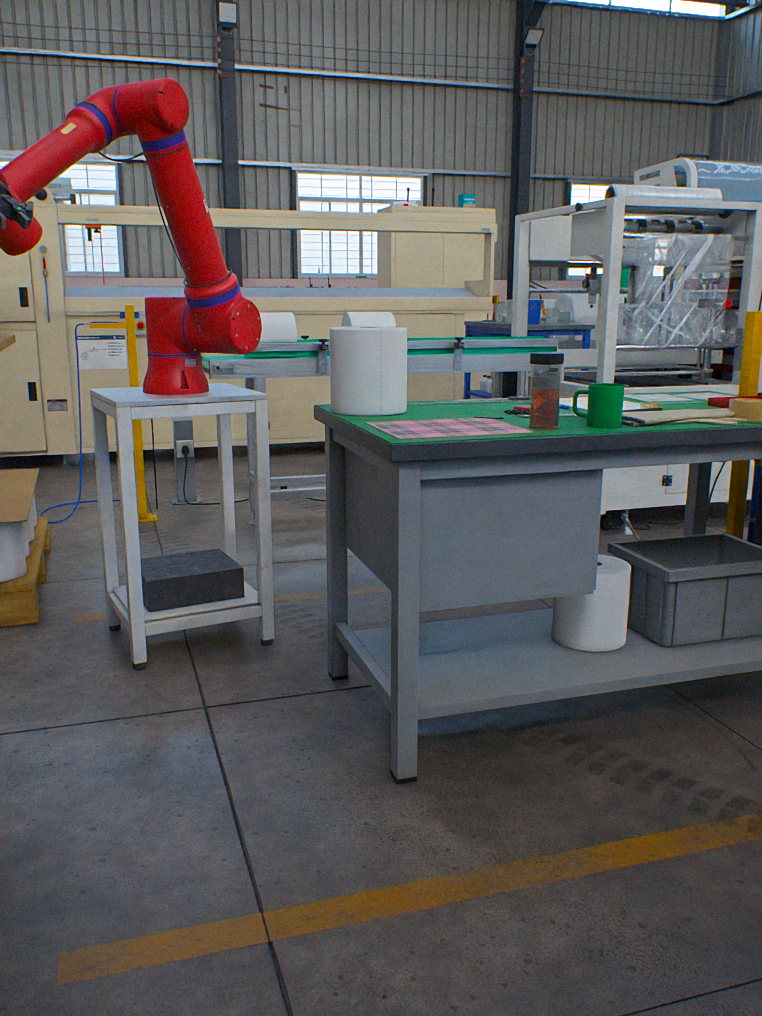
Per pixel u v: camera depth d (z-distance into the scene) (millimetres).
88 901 1673
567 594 2141
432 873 1755
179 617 2747
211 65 16612
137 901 1673
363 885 1719
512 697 2124
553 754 2210
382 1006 1427
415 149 18251
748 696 2530
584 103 19092
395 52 17700
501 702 2118
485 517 2028
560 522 2090
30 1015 1408
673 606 2379
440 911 1647
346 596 2580
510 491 2032
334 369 2282
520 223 4662
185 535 4215
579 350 4614
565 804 1993
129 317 4248
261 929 1599
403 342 2272
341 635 2523
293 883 1724
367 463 2273
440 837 1871
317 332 6075
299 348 4024
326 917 1630
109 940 1572
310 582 3528
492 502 2025
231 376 3919
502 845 1844
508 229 19230
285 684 2605
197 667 2723
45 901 1673
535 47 17891
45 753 2212
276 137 17425
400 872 1758
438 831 1892
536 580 2106
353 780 2090
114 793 2035
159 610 2774
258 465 2741
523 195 18563
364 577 3591
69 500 4928
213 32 16676
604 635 2365
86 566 3733
